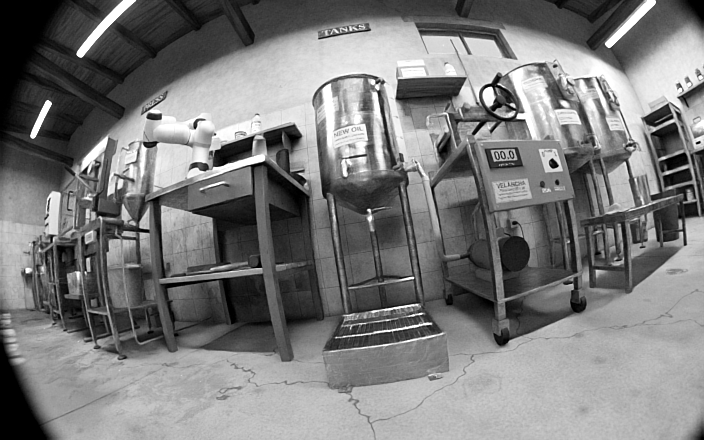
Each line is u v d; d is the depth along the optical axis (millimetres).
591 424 205
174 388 514
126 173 982
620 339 390
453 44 1694
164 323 850
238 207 998
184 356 821
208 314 1539
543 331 671
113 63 1413
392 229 1578
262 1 1842
